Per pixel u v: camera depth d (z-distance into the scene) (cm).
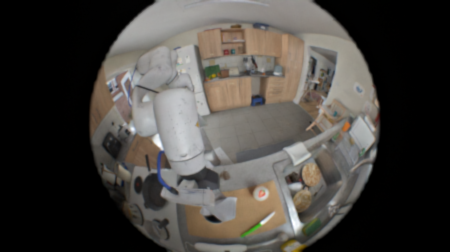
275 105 242.2
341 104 84.3
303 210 20.2
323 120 146.2
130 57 49.4
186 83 44.6
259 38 135.3
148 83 13.3
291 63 162.0
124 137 52.2
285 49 142.3
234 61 197.0
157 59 13.7
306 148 41.8
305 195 29.1
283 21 75.1
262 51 159.9
